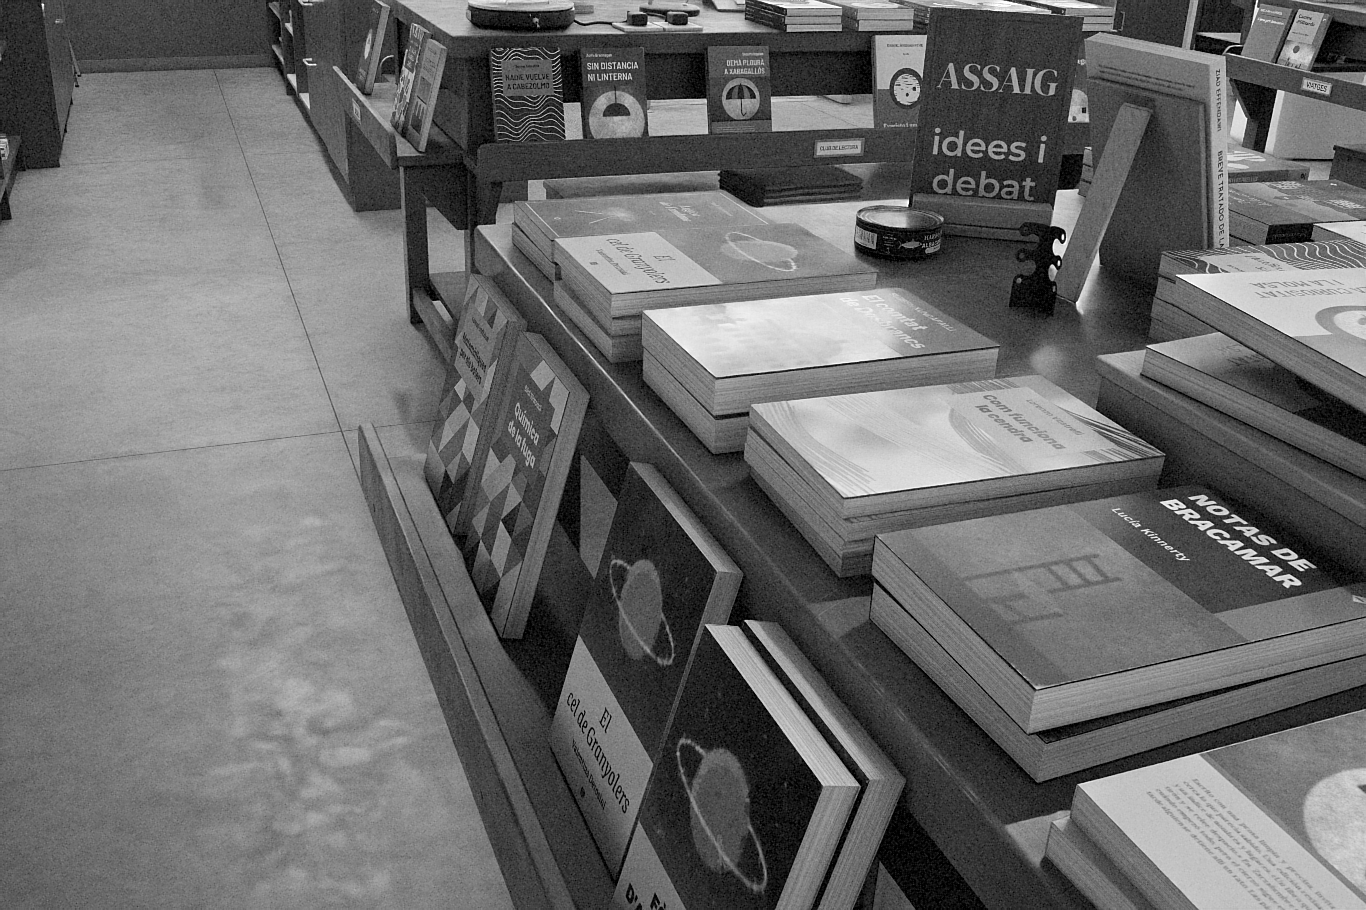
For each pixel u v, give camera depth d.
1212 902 0.442
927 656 0.616
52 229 4.309
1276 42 4.170
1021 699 0.543
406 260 3.525
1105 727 0.552
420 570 1.055
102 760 1.873
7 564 2.356
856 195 3.211
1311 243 1.105
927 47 1.279
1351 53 4.001
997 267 1.237
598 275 0.986
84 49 7.004
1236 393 0.723
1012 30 1.260
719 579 0.741
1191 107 1.061
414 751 1.926
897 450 0.735
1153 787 0.497
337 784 1.851
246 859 1.706
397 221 4.530
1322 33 4.018
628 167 2.631
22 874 1.659
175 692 2.030
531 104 2.577
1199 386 0.746
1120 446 0.751
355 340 3.462
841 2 2.899
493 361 1.151
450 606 1.095
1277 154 6.109
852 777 0.592
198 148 5.461
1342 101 3.865
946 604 0.591
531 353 1.062
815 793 0.582
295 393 3.124
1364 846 0.469
